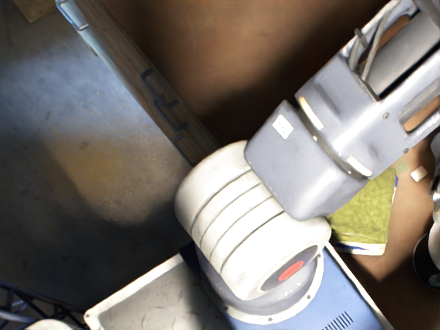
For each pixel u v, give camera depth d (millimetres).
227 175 390
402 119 376
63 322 545
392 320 865
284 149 372
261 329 574
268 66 947
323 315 583
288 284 501
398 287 878
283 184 379
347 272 637
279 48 956
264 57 950
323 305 585
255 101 931
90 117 1858
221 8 963
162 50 937
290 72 948
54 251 1750
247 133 917
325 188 369
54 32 1913
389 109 345
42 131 1834
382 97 359
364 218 866
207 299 616
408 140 384
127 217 1792
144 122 1870
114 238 1774
